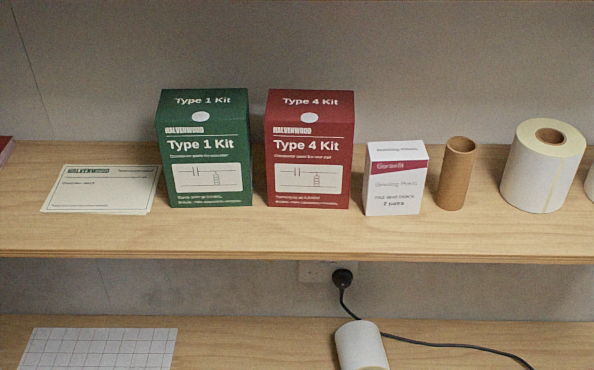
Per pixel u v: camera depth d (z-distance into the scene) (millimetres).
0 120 951
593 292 1197
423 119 932
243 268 1174
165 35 848
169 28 840
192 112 761
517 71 873
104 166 912
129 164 922
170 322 1255
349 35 841
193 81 896
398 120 934
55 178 898
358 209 843
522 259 783
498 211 839
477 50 852
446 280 1183
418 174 785
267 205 850
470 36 839
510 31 832
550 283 1182
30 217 835
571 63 863
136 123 949
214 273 1186
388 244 792
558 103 908
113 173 900
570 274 1163
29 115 944
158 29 842
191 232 811
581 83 884
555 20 820
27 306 1266
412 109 920
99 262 1170
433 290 1205
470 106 914
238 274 1186
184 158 788
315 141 765
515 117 926
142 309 1266
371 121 936
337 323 1250
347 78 886
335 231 810
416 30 834
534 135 802
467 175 799
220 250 786
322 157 782
